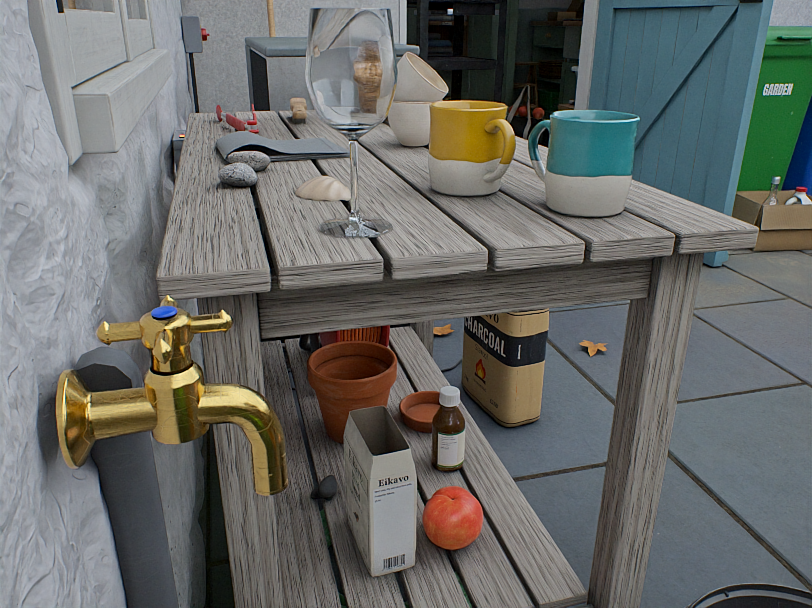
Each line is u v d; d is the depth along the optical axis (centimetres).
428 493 105.5
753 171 308.5
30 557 33.1
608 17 307.7
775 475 145.7
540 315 152.1
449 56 477.8
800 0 340.8
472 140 70.7
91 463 44.9
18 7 40.0
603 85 317.3
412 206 69.9
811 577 119.0
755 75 240.8
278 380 138.4
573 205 65.6
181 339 37.0
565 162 64.7
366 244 57.9
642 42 291.6
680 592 115.7
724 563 121.9
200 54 278.4
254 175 77.6
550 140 66.4
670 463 149.7
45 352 38.3
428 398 128.9
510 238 59.7
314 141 101.3
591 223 64.4
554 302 66.7
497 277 63.9
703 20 258.6
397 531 87.8
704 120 264.5
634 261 67.4
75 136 49.6
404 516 87.3
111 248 68.0
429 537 93.3
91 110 51.0
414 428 121.3
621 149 63.4
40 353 37.8
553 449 154.3
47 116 42.2
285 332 60.3
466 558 92.8
